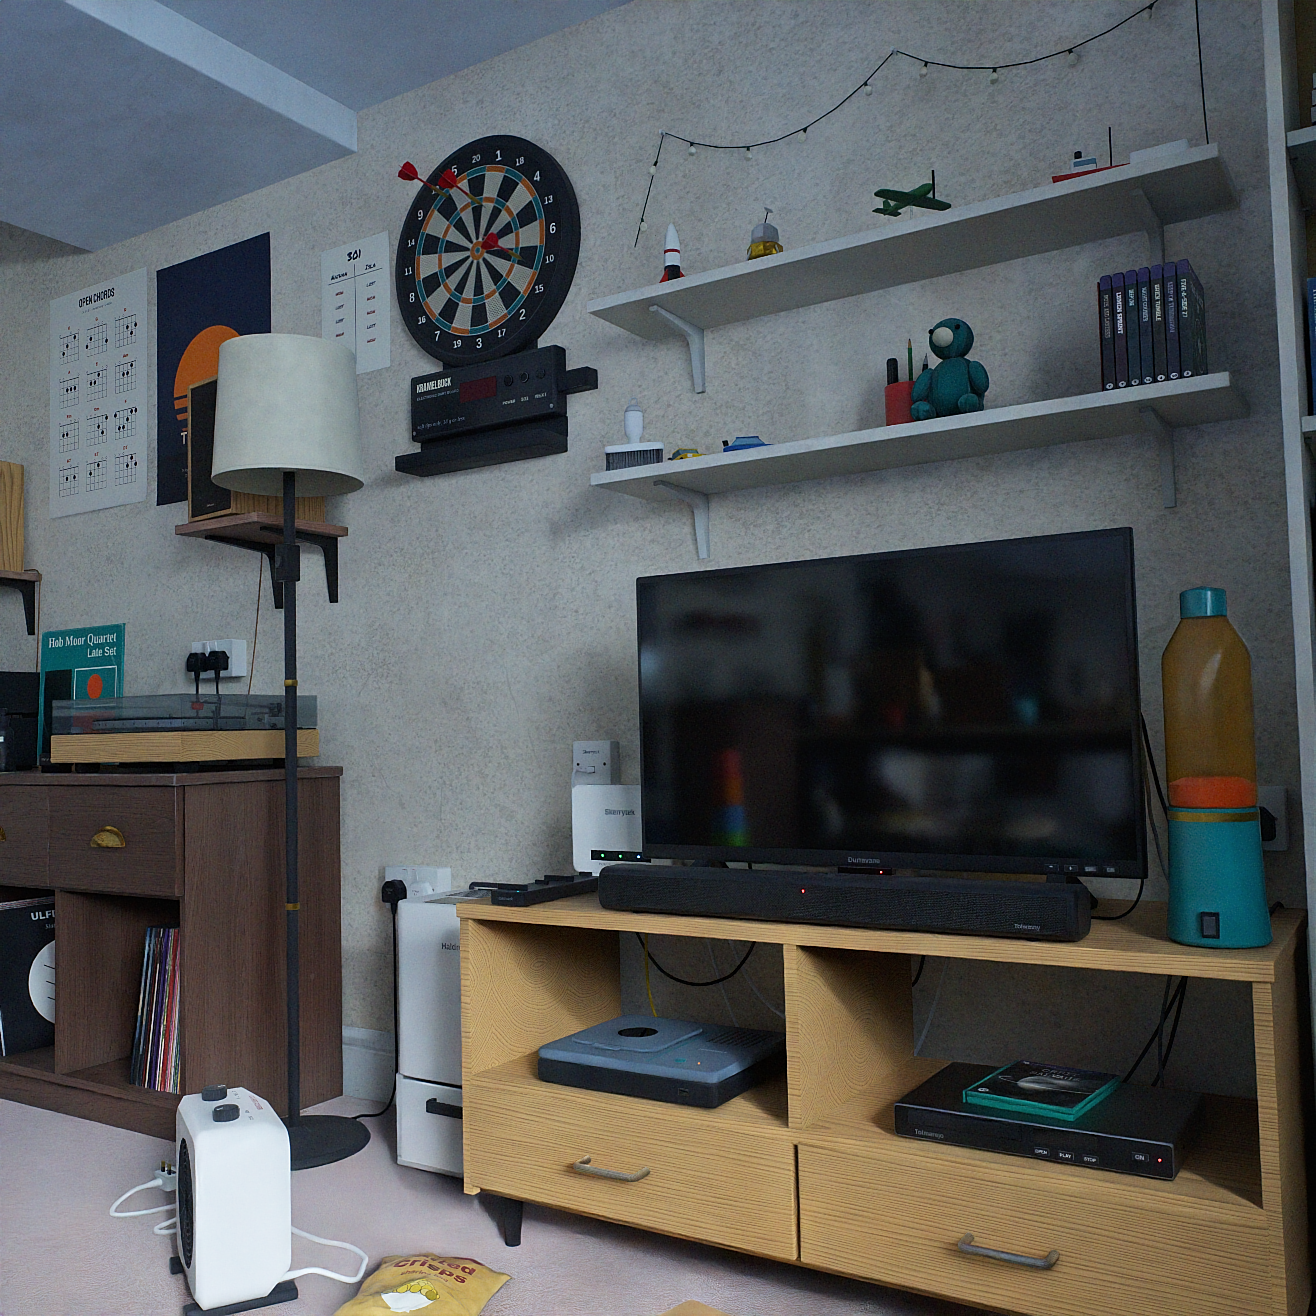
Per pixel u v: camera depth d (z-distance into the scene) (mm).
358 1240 1858
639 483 2093
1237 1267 1261
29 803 2559
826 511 2078
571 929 2039
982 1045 1908
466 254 2484
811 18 2123
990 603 1600
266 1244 1630
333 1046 2598
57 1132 2409
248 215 2901
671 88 2273
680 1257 1772
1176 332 1637
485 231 2459
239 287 2904
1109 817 1512
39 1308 1660
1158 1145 1334
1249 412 1729
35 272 3370
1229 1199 1280
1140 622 1803
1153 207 1736
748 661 1788
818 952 1596
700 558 2208
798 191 2126
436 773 2529
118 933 2632
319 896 2585
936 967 1951
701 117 2236
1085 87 1870
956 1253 1417
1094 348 1851
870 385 2043
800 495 2105
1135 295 1667
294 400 2240
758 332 2159
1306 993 1552
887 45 2046
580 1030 2047
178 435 3008
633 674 2277
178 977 2360
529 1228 1888
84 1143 2340
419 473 2534
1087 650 1533
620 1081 1690
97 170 2769
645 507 2274
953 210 1769
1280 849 1660
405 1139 2126
